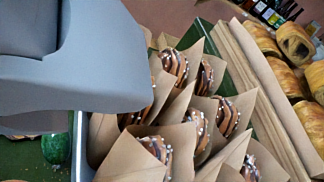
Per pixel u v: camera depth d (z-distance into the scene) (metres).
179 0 1.710
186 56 0.399
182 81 0.367
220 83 0.421
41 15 0.100
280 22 1.709
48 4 0.108
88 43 0.113
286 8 1.776
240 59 0.437
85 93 0.106
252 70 0.415
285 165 0.313
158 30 1.913
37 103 0.109
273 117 0.348
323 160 0.294
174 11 1.783
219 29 0.514
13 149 0.321
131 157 0.210
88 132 0.363
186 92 0.293
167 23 1.866
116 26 0.134
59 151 0.313
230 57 0.464
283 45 0.428
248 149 0.335
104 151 0.321
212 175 0.228
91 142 0.337
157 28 1.896
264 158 0.316
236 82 0.435
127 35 0.143
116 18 0.137
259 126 0.368
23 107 0.111
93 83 0.107
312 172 0.291
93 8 0.124
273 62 0.402
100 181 0.271
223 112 0.346
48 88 0.096
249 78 0.408
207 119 0.328
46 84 0.094
